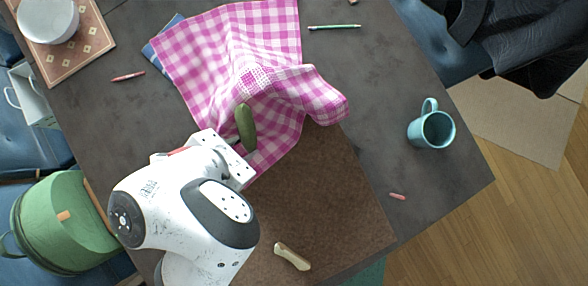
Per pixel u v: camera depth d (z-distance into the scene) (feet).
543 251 4.912
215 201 1.196
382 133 2.487
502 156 4.963
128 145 2.469
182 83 2.450
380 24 2.518
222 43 2.453
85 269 2.477
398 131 2.489
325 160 2.464
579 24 1.746
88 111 2.476
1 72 3.299
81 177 2.752
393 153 2.483
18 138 3.041
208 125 2.417
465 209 4.928
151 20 2.506
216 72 2.367
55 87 2.481
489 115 4.965
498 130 4.958
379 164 2.479
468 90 4.976
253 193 2.450
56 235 2.164
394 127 2.490
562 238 4.922
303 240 2.442
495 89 4.981
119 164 2.463
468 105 4.967
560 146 4.950
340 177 2.460
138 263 2.437
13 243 2.466
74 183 2.607
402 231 2.462
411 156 2.483
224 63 2.375
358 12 2.520
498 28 2.218
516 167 4.958
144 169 1.229
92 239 2.437
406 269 4.888
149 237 1.077
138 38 2.500
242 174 1.743
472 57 2.710
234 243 1.149
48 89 2.480
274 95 2.038
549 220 4.931
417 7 2.943
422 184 2.476
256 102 2.016
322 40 2.509
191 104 2.474
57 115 2.473
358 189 2.458
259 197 2.449
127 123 2.475
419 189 2.474
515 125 4.963
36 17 2.399
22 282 2.351
